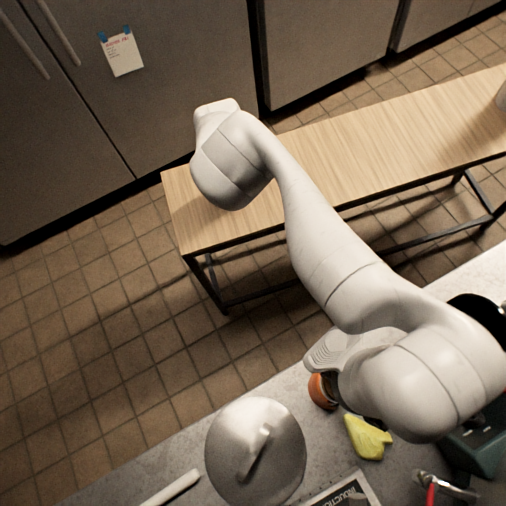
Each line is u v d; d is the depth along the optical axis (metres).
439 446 0.669
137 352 1.714
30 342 1.778
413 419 0.263
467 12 2.077
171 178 1.159
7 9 1.071
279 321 1.708
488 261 0.814
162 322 1.758
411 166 1.097
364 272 0.323
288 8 1.518
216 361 1.666
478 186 1.726
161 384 1.651
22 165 1.505
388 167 1.103
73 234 1.981
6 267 1.943
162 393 1.636
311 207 0.370
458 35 2.259
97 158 1.661
